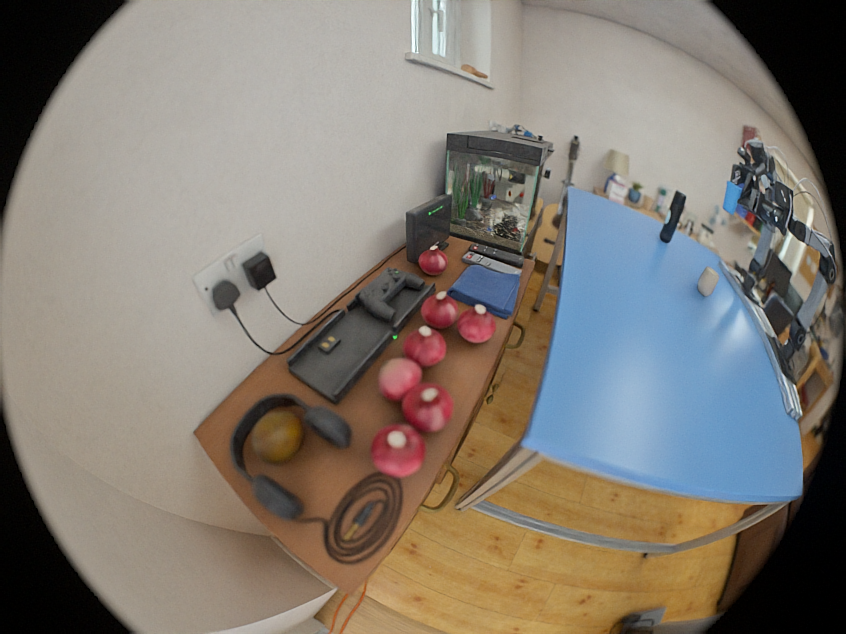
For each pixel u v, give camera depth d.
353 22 0.306
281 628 0.262
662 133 1.013
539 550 0.691
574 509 0.797
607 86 1.053
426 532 0.796
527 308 1.742
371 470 0.342
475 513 0.847
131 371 0.234
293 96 0.325
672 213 0.649
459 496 0.906
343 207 0.567
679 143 0.960
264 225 0.406
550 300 1.808
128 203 0.174
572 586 0.527
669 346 0.357
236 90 0.234
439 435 0.385
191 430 0.359
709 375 0.293
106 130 0.088
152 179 0.194
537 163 0.635
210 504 0.408
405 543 0.761
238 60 0.201
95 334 0.166
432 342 0.442
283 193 0.413
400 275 0.607
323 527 0.271
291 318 0.548
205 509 0.392
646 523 0.635
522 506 0.849
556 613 0.444
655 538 0.554
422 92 0.611
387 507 0.299
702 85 0.488
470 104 0.888
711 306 0.450
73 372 0.125
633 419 0.268
